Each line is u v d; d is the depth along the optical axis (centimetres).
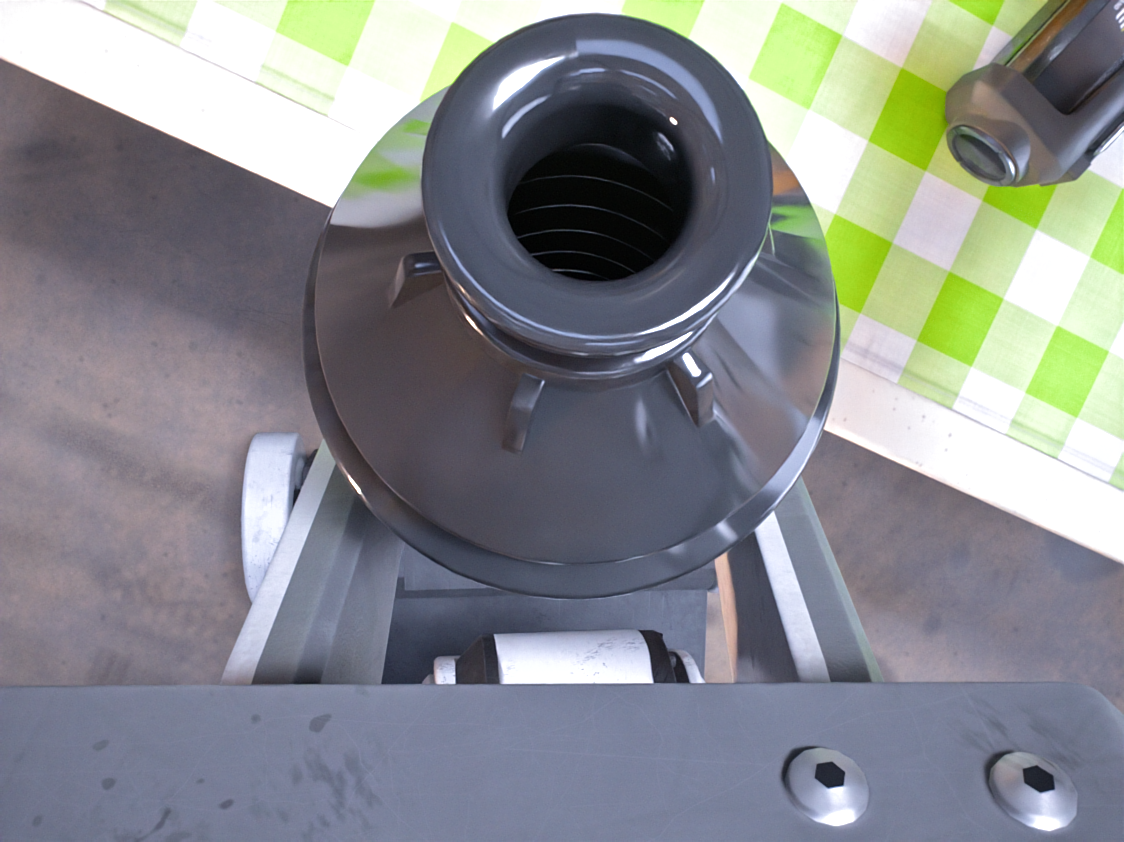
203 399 116.9
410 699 7.7
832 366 8.4
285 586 10.5
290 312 117.0
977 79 39.4
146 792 7.0
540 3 39.5
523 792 7.0
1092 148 40.3
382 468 7.3
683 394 6.3
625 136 5.6
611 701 7.7
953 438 45.2
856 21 41.6
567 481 6.7
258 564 101.2
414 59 39.1
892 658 135.7
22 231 111.3
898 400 44.5
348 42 38.7
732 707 7.6
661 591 111.1
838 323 8.4
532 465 6.6
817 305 7.3
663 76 5.1
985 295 44.2
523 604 108.9
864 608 133.9
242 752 7.3
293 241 115.9
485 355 6.1
